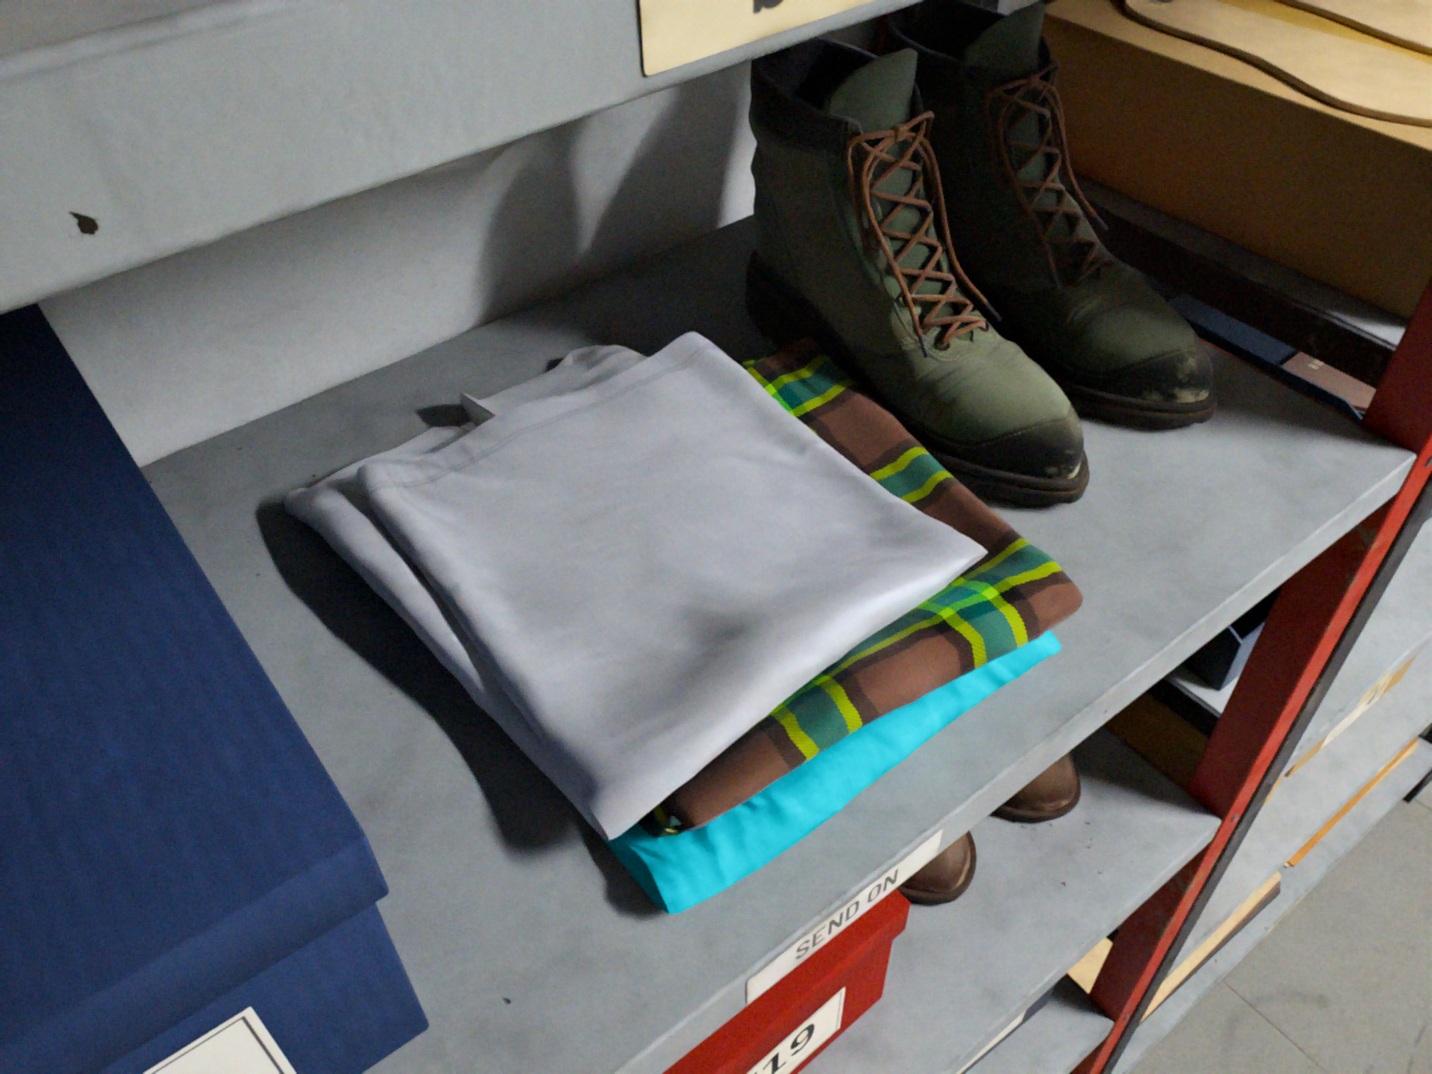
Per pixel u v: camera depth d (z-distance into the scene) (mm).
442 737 502
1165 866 850
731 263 772
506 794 481
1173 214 804
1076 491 586
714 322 724
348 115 154
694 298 743
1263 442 633
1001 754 491
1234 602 559
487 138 168
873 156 584
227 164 147
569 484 575
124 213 143
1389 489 627
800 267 654
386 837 468
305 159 153
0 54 128
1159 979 1149
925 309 612
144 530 411
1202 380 621
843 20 198
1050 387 591
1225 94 736
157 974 301
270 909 314
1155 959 1054
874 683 467
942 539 526
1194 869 931
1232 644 928
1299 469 617
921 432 609
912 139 593
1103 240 825
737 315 729
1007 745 494
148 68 136
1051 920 822
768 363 645
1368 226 704
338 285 668
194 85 140
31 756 343
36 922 306
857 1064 753
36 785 336
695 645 494
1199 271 774
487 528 558
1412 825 1844
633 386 634
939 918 824
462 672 503
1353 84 708
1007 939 812
